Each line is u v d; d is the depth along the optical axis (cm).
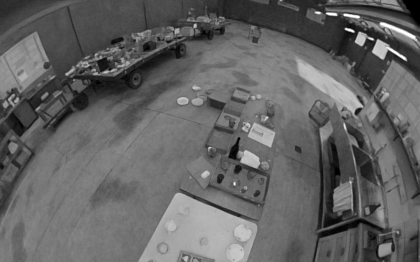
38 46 228.6
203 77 375.7
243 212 121.6
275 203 199.3
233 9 1238.6
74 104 287.0
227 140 160.7
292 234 174.7
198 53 488.1
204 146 156.8
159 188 212.0
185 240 110.3
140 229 181.8
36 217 174.8
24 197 191.0
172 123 278.4
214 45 558.7
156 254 104.1
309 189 208.8
